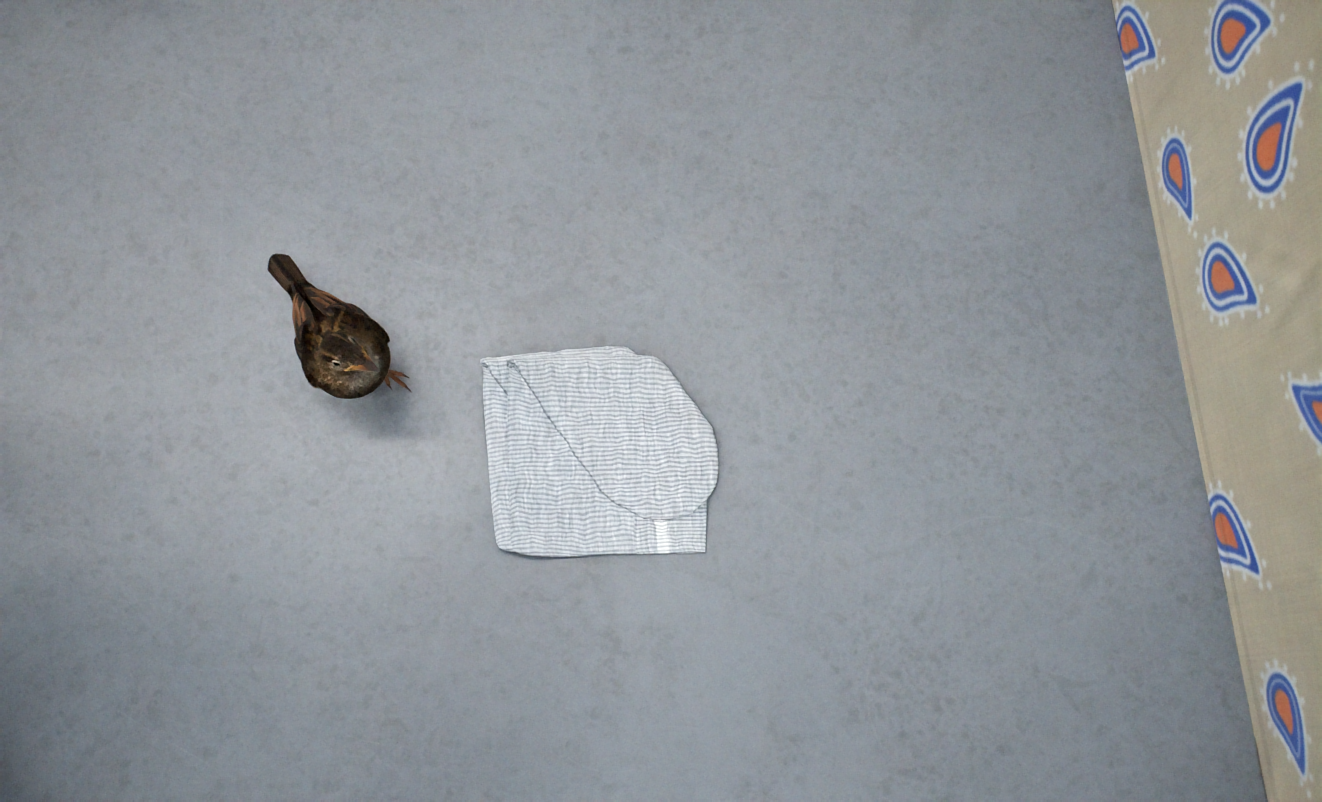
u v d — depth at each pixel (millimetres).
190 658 703
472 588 715
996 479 737
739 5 800
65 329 742
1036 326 759
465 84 783
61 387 734
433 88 782
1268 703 691
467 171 771
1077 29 803
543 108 781
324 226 760
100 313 745
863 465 737
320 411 735
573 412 722
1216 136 692
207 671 701
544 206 767
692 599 717
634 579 719
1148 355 757
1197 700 713
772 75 790
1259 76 645
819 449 738
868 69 793
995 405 747
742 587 720
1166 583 727
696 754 699
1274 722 687
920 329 756
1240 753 707
